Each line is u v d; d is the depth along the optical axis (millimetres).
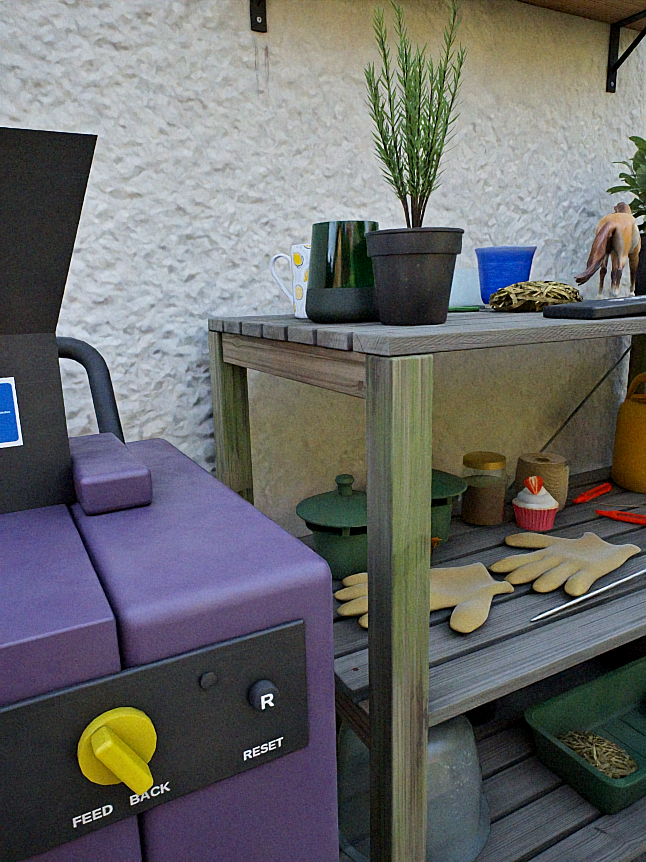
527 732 997
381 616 535
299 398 976
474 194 1060
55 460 475
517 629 700
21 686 298
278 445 974
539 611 737
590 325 572
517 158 1088
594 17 1097
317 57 887
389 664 534
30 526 438
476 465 974
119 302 824
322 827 405
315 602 369
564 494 1046
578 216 1182
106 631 312
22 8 715
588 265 858
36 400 461
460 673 624
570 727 978
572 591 754
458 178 1038
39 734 302
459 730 1006
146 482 467
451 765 933
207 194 851
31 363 455
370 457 517
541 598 767
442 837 812
